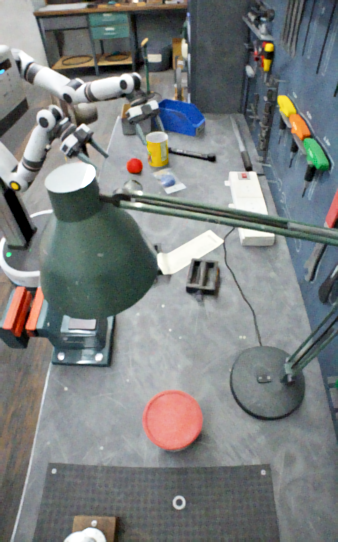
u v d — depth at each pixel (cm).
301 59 67.0
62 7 381.3
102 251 27.1
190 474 52.2
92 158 273.1
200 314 74.3
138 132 105.9
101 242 26.9
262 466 52.7
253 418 58.8
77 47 440.4
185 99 350.5
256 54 102.0
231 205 98.3
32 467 52.8
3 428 131.5
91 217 26.1
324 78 56.6
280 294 77.4
